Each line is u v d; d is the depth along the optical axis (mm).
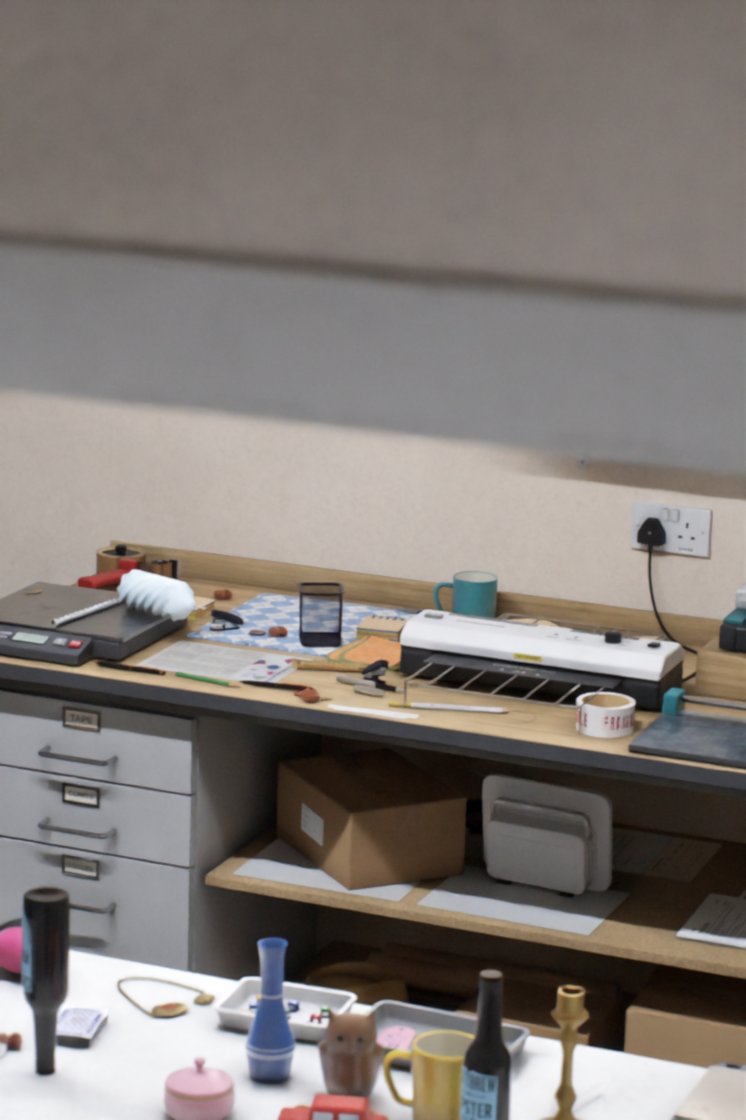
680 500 5299
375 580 5519
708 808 5404
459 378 1224
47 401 5732
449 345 1222
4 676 5069
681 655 4983
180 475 5659
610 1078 3623
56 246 1282
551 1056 3681
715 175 1182
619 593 5379
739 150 1176
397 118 1227
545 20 1194
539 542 5416
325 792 5101
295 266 1246
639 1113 3528
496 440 1238
